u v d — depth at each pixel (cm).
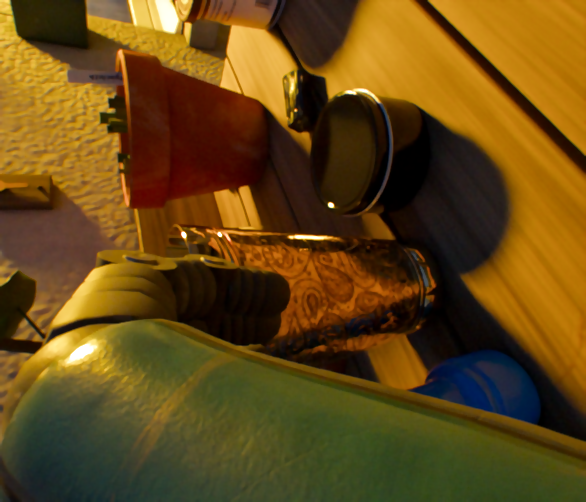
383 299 20.1
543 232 17.8
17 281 29.4
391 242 23.1
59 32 78.1
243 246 17.2
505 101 18.9
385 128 21.6
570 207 16.7
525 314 18.8
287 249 18.3
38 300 48.6
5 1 82.6
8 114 64.6
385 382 28.8
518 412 17.3
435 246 23.6
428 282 22.2
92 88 75.8
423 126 23.1
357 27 28.7
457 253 22.2
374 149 21.5
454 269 22.4
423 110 23.6
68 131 67.0
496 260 20.0
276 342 16.5
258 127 43.2
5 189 54.4
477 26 19.9
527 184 18.3
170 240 20.5
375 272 20.2
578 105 16.1
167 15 104.6
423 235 24.4
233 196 57.3
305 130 34.6
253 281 9.0
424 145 23.0
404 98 25.0
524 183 18.4
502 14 18.7
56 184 59.7
